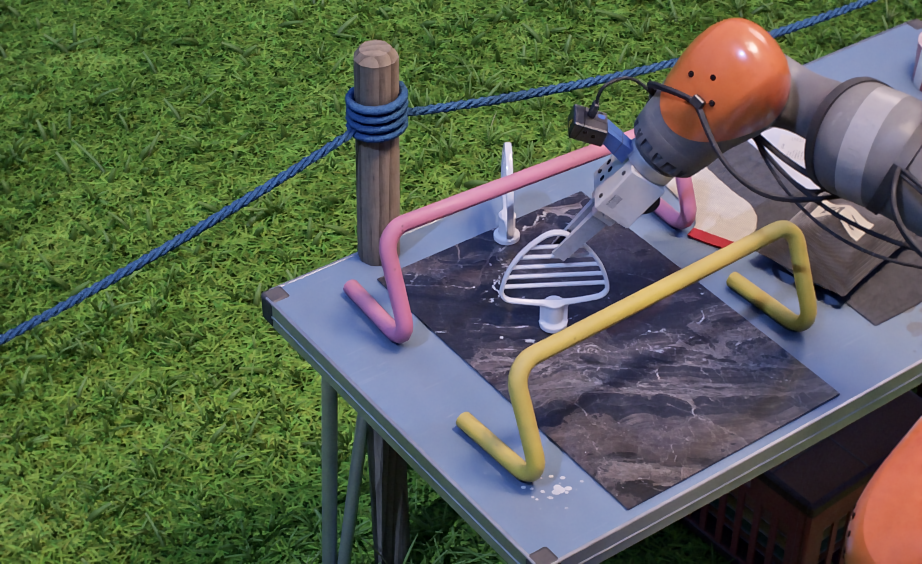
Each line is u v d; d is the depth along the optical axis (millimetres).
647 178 2233
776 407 2299
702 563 2934
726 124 2143
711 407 2300
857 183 2046
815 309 2366
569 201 2626
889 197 2037
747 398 2312
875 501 1770
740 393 2320
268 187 2357
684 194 2523
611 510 2173
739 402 2307
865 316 2434
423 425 2285
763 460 2258
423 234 2576
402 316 2346
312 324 2431
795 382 2334
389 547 2873
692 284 2484
